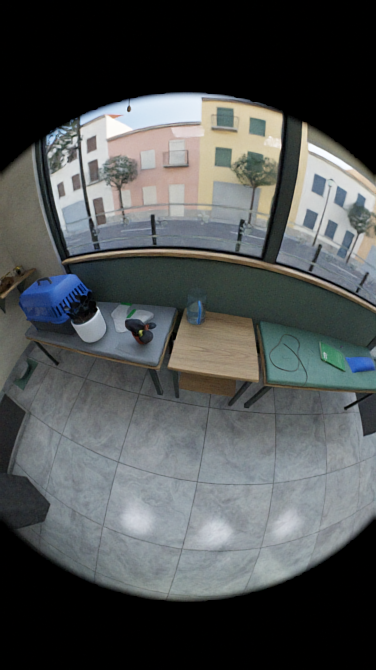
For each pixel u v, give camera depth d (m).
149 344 0.747
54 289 0.591
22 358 1.124
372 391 0.560
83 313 0.642
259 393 0.793
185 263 0.808
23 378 1.007
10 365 0.966
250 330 0.824
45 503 0.406
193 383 0.945
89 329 0.665
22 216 0.455
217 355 0.718
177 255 0.717
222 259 0.692
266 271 0.738
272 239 0.582
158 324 0.834
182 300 1.023
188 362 0.693
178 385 0.899
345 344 0.773
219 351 0.733
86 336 0.685
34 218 0.502
